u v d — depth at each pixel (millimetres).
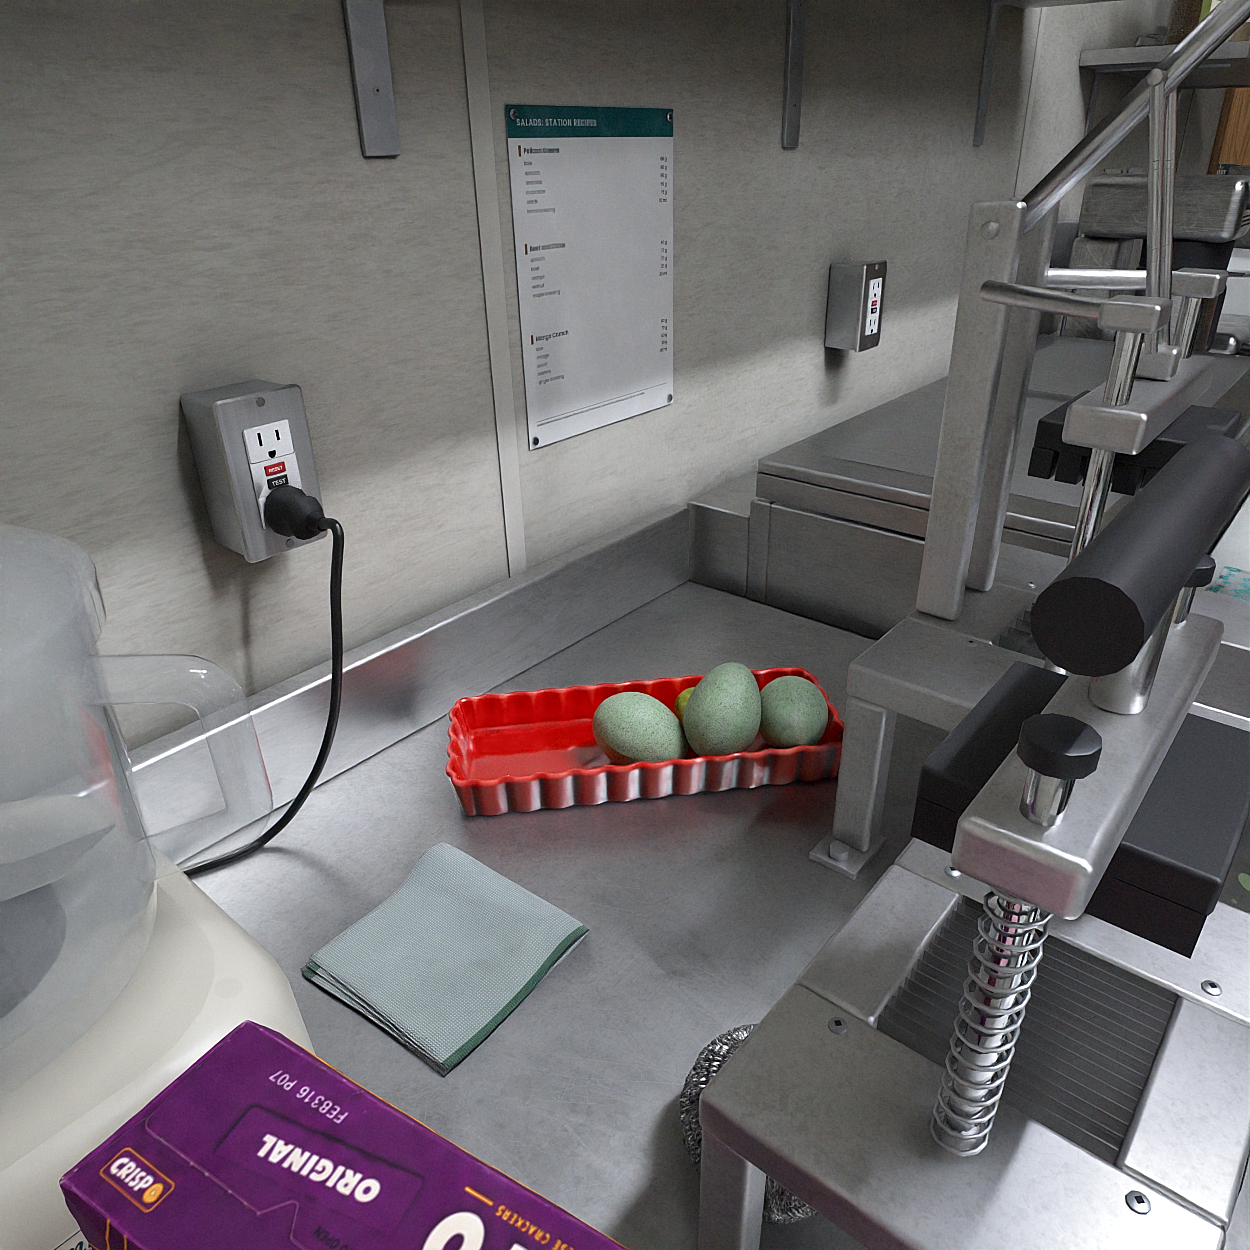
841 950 390
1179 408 510
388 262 667
